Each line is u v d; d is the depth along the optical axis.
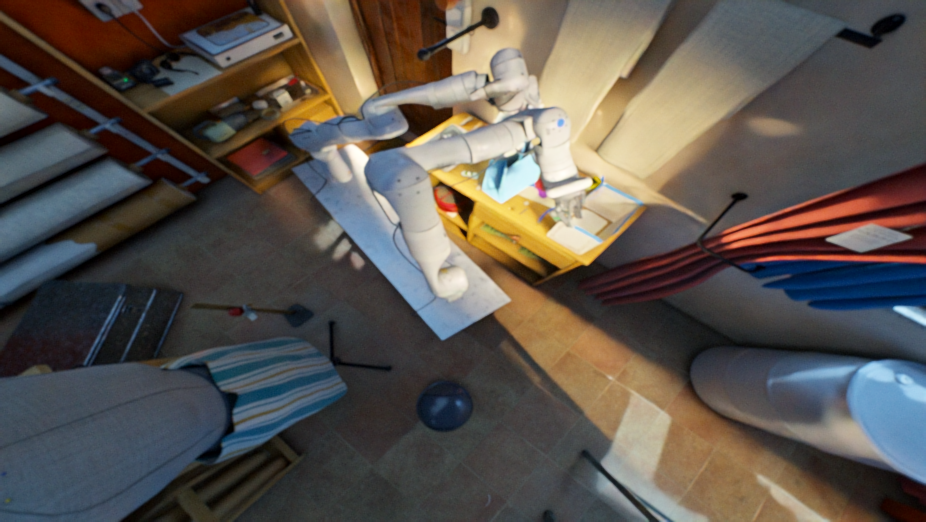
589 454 1.463
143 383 0.547
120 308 1.458
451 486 1.454
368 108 0.689
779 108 0.708
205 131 1.585
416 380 1.637
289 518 1.399
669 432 1.555
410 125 2.216
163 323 1.696
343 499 1.430
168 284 1.831
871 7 0.516
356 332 1.733
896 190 0.525
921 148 0.623
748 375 1.332
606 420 1.573
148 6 1.274
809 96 0.659
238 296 1.807
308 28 1.651
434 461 1.493
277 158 1.989
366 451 1.506
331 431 1.538
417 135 2.284
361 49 1.696
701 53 0.633
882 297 0.823
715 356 1.567
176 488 1.067
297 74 1.694
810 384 1.109
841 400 1.016
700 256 0.953
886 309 0.955
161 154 1.624
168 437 0.502
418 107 1.954
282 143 2.147
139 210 1.714
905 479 1.440
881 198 0.541
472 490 1.449
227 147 1.664
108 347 1.433
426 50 0.868
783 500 1.448
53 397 0.460
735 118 0.780
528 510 1.422
